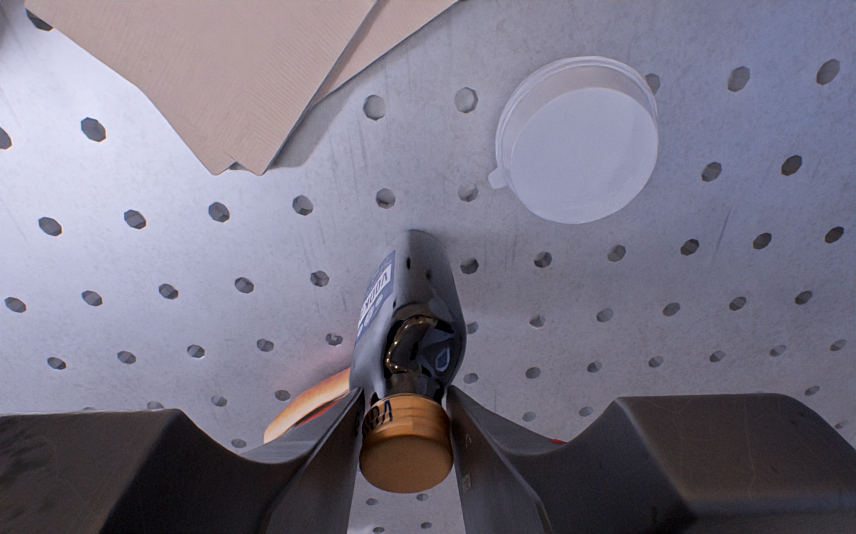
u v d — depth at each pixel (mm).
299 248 229
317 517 76
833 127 212
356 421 119
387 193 228
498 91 194
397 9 166
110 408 282
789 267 255
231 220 218
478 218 226
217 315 248
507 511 68
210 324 251
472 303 255
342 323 257
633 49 188
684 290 260
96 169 201
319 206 217
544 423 316
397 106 195
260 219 219
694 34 186
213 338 257
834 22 187
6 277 228
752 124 209
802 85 200
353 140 201
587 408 320
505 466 68
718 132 210
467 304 255
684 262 249
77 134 193
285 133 182
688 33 186
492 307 257
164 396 279
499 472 72
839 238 247
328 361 272
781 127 210
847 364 303
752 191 228
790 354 294
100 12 157
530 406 306
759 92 201
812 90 202
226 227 220
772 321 277
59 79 181
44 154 196
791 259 252
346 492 107
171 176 205
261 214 218
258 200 214
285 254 230
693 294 262
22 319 242
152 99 178
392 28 170
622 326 272
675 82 196
